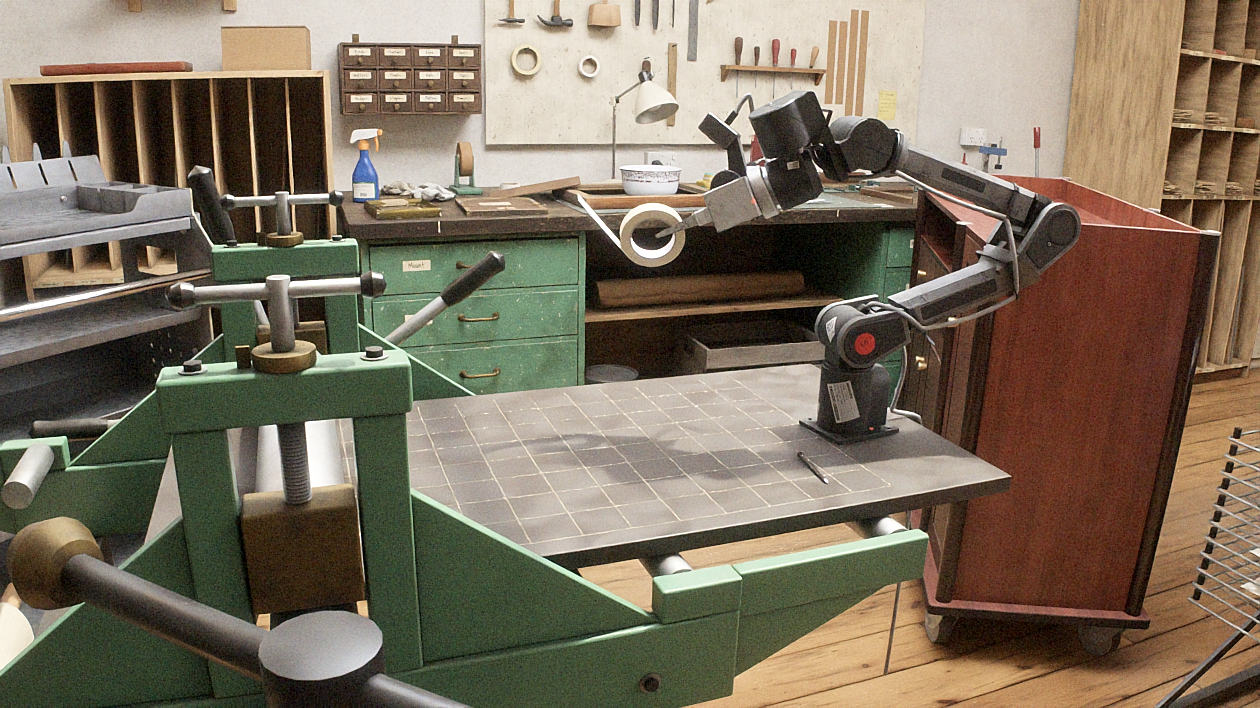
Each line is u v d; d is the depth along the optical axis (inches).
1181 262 69.15
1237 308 161.54
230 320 43.91
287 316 25.14
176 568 25.86
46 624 36.54
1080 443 74.60
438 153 125.64
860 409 43.33
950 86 152.17
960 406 81.01
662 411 46.75
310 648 13.27
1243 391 159.84
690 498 37.03
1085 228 69.90
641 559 35.21
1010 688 77.38
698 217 40.55
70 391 85.11
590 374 120.04
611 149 134.27
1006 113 157.91
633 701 32.76
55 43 104.65
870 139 39.50
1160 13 140.37
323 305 124.47
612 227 104.12
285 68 101.28
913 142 150.80
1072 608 78.72
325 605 27.25
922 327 42.54
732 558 100.10
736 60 134.48
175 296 23.85
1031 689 77.14
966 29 150.27
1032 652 82.58
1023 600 79.34
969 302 43.12
